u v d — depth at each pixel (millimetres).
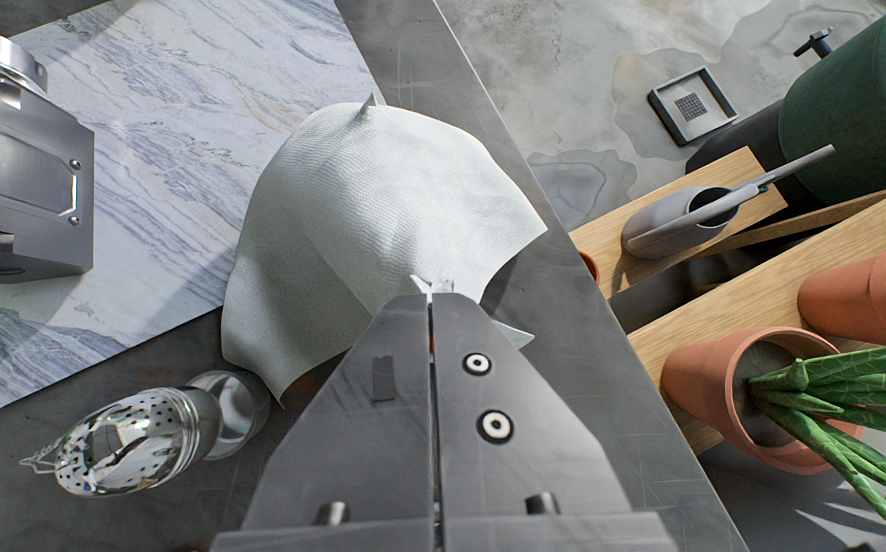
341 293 233
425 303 106
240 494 212
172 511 210
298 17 266
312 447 65
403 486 58
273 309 216
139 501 210
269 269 226
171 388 165
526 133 1223
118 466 131
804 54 1300
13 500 209
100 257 232
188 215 238
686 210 644
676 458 220
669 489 217
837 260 517
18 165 186
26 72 212
